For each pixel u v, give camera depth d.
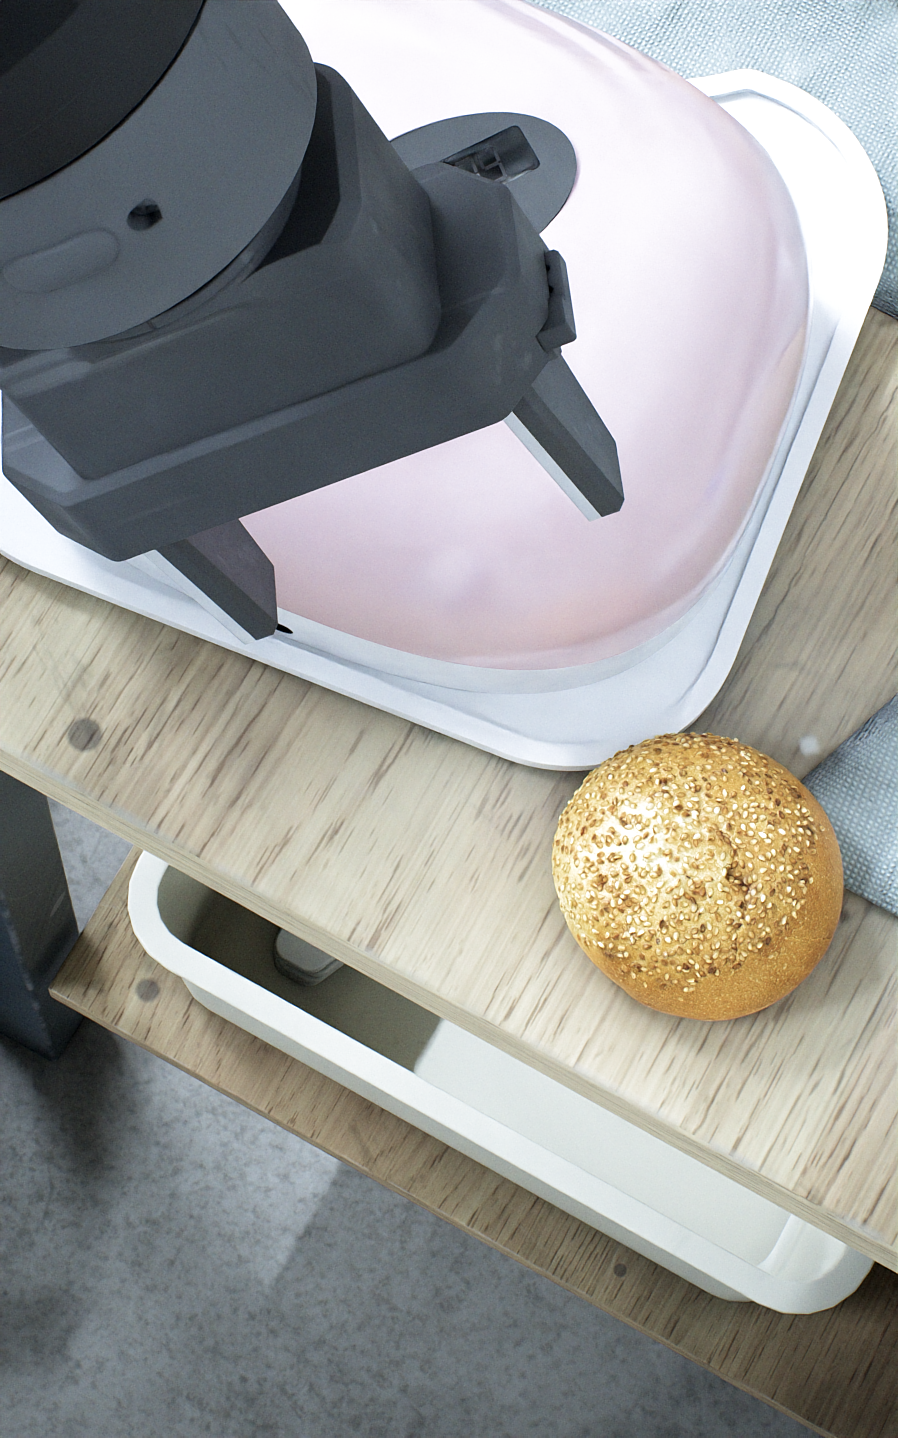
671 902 0.840
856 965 0.872
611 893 0.845
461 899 0.873
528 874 0.876
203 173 0.599
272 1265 1.642
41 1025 1.563
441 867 0.875
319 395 0.662
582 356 0.817
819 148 0.937
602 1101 0.874
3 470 0.693
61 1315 1.629
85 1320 1.628
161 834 0.875
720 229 0.838
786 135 0.938
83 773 0.878
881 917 0.877
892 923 0.876
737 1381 1.441
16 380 0.651
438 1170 1.463
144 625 0.893
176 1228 1.645
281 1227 1.648
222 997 1.333
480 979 0.866
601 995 0.866
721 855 0.842
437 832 0.878
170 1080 1.669
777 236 0.853
